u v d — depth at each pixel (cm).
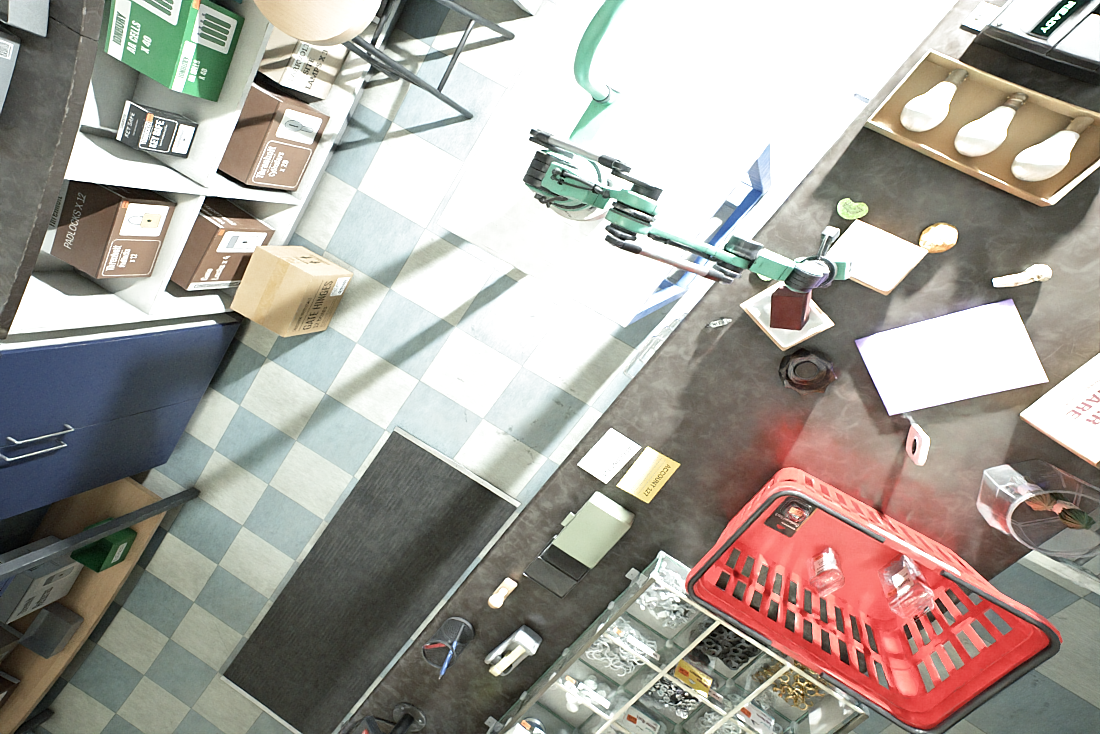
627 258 117.0
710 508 127.2
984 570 115.3
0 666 318.3
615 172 81.5
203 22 163.1
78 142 174.4
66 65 139.9
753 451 121.8
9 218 155.2
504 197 121.0
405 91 213.7
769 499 99.0
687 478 127.0
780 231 111.0
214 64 171.7
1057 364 104.4
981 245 103.2
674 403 123.9
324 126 213.8
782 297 104.0
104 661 328.3
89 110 180.6
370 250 232.1
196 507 288.6
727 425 122.0
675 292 173.8
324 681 290.9
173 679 318.7
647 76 191.1
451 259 223.7
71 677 336.0
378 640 276.2
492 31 200.9
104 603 294.6
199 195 188.7
